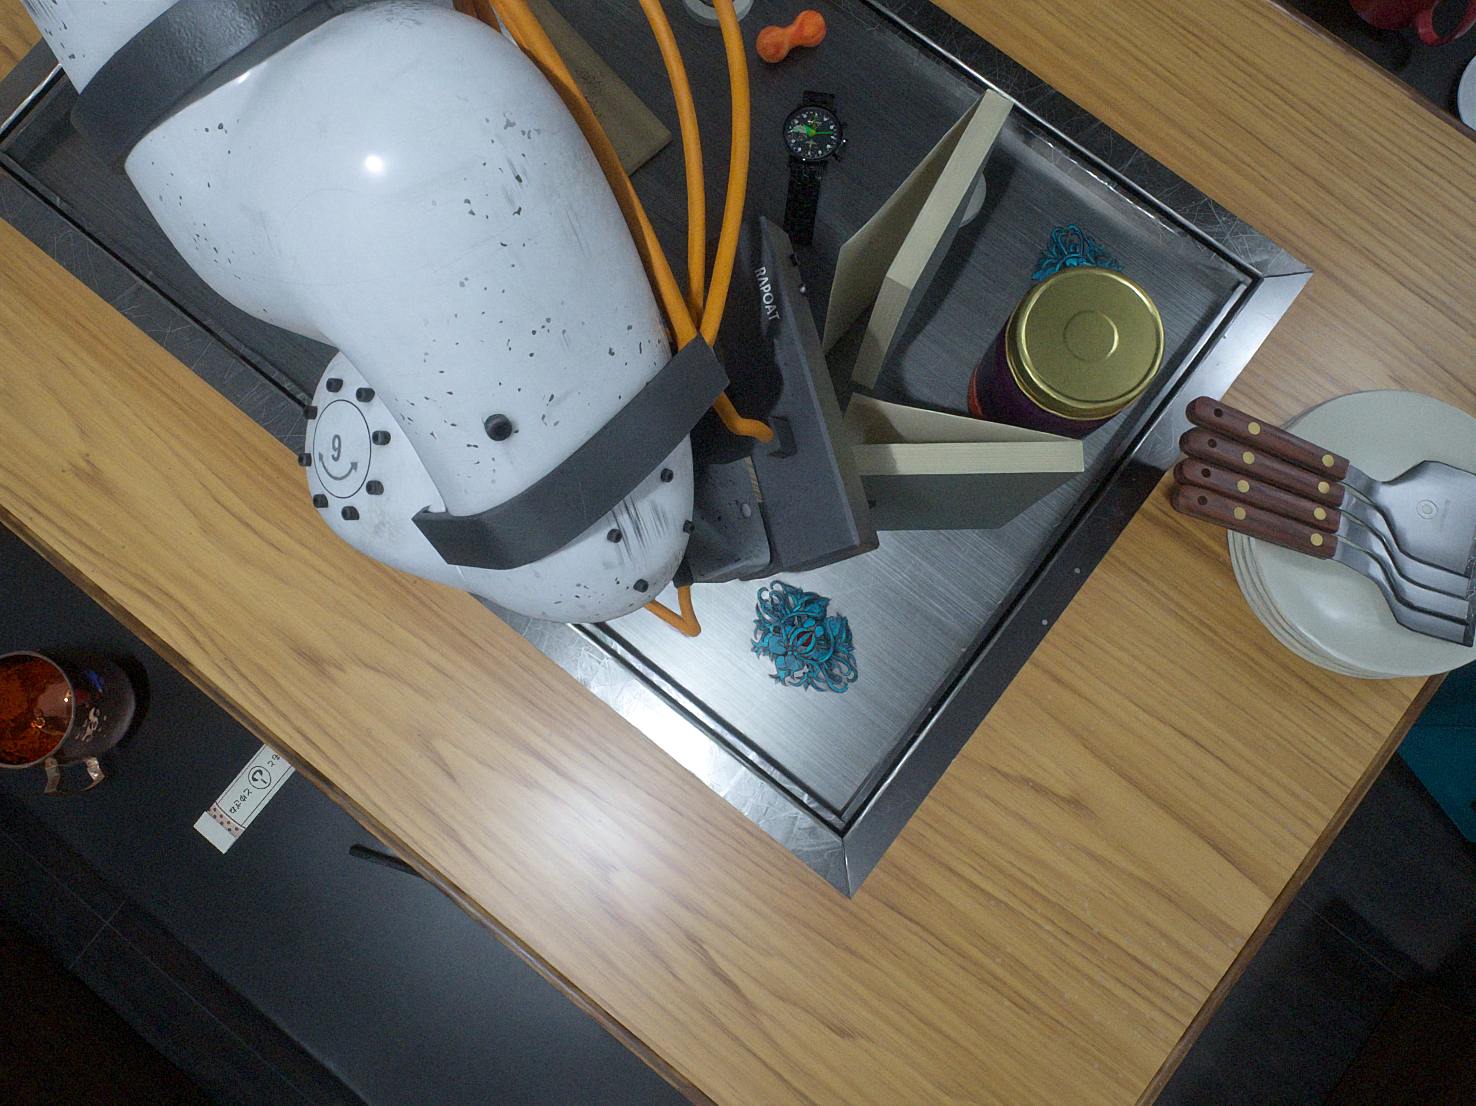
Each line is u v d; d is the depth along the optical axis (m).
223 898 0.880
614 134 0.683
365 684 0.631
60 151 0.694
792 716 0.640
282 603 0.638
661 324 0.287
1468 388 0.650
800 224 0.680
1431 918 1.279
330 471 0.315
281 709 0.630
